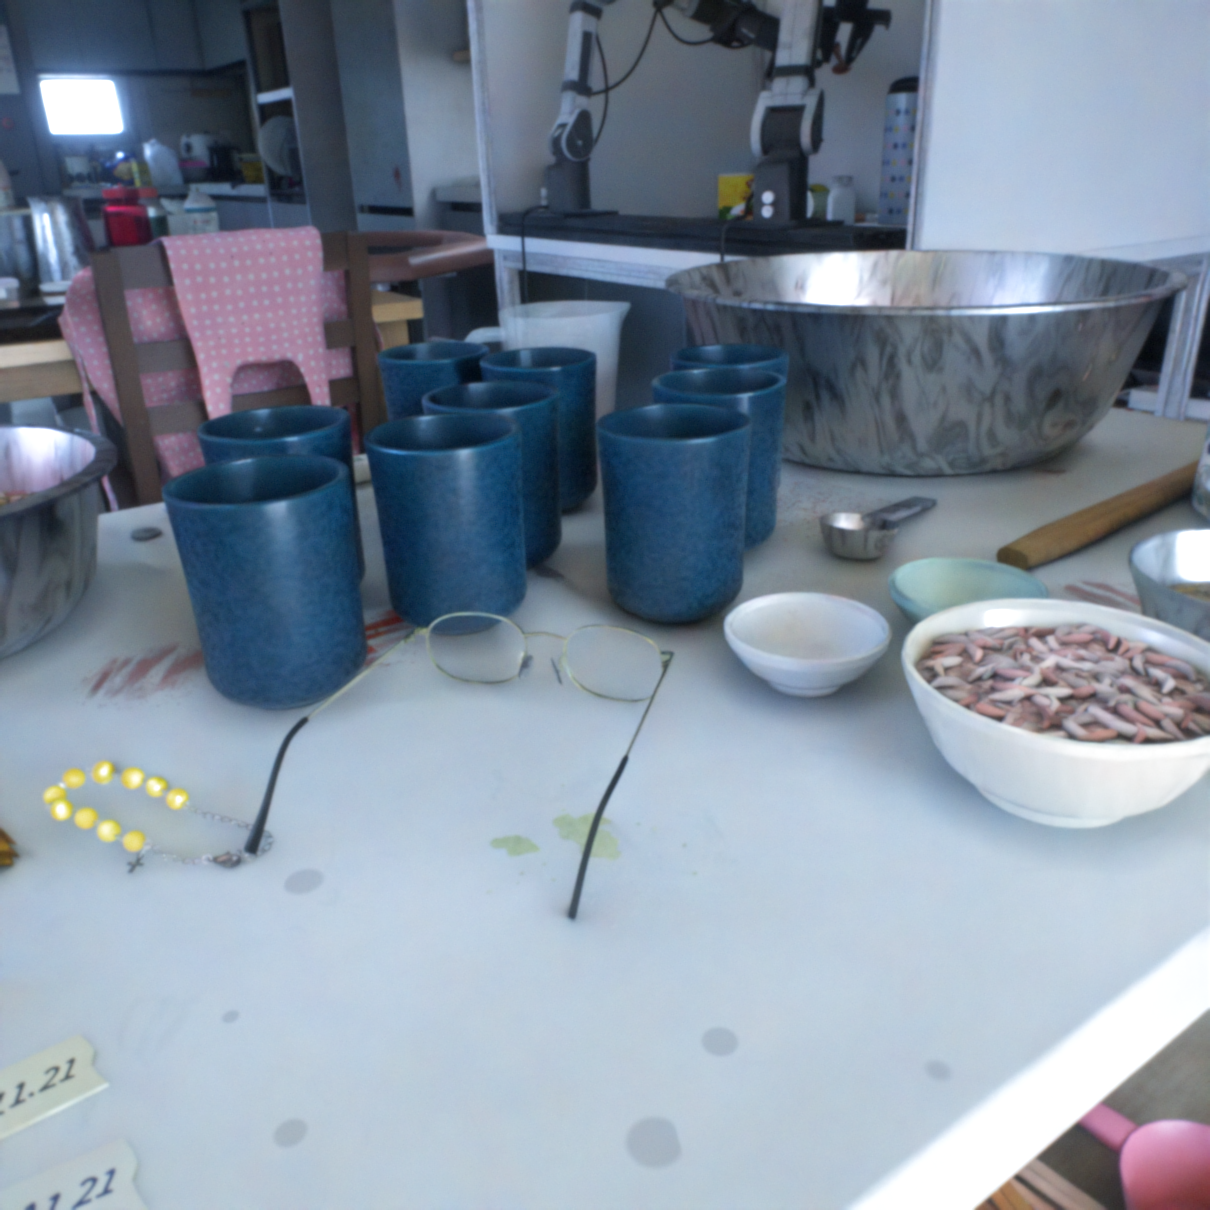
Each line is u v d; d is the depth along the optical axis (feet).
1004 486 2.446
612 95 7.406
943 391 2.299
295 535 1.411
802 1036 0.957
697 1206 0.807
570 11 6.254
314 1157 0.857
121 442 6.031
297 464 1.591
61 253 6.666
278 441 1.688
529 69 7.001
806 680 1.474
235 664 1.475
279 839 1.262
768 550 2.109
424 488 1.609
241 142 22.600
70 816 1.321
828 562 2.038
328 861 1.219
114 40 19.792
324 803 1.330
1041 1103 0.945
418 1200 0.819
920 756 1.386
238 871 1.207
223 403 5.309
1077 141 4.565
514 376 2.178
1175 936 1.061
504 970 1.047
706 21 6.518
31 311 5.954
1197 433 2.819
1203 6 4.762
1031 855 1.188
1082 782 1.117
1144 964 1.026
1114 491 2.385
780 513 2.319
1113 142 4.709
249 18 15.922
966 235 4.356
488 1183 0.831
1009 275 3.151
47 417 10.569
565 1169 0.840
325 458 1.567
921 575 1.778
